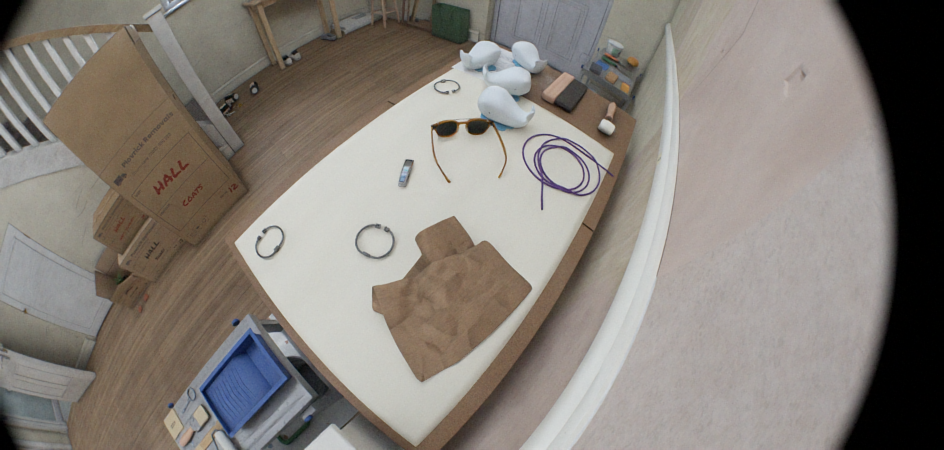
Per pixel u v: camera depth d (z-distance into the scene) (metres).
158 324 1.001
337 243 0.443
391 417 0.322
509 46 2.077
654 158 0.421
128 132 0.575
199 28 1.266
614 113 0.614
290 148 1.535
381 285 0.387
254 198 1.372
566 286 0.545
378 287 0.383
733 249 0.113
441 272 0.367
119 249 0.817
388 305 0.372
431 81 0.645
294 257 0.432
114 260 0.935
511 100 0.518
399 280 0.396
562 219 0.460
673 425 0.083
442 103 0.600
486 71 0.593
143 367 0.859
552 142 0.547
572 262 0.424
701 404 0.073
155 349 0.929
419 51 2.039
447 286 0.364
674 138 0.322
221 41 1.536
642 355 0.163
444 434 0.311
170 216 0.981
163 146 0.775
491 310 0.375
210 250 1.224
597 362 0.201
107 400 0.651
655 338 0.161
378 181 0.499
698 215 0.186
